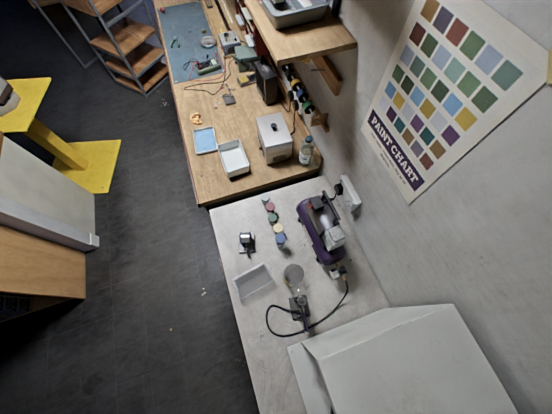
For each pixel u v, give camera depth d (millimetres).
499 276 486
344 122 901
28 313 1674
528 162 381
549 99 335
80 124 2523
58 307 1776
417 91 541
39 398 1544
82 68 2896
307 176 1317
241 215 1153
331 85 869
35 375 1598
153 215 2085
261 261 1062
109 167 2280
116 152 2353
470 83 427
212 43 1702
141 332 1705
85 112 2595
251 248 1076
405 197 691
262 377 882
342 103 873
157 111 2596
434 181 574
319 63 906
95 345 1672
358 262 1058
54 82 2794
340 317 966
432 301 714
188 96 1489
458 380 526
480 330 574
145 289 1828
